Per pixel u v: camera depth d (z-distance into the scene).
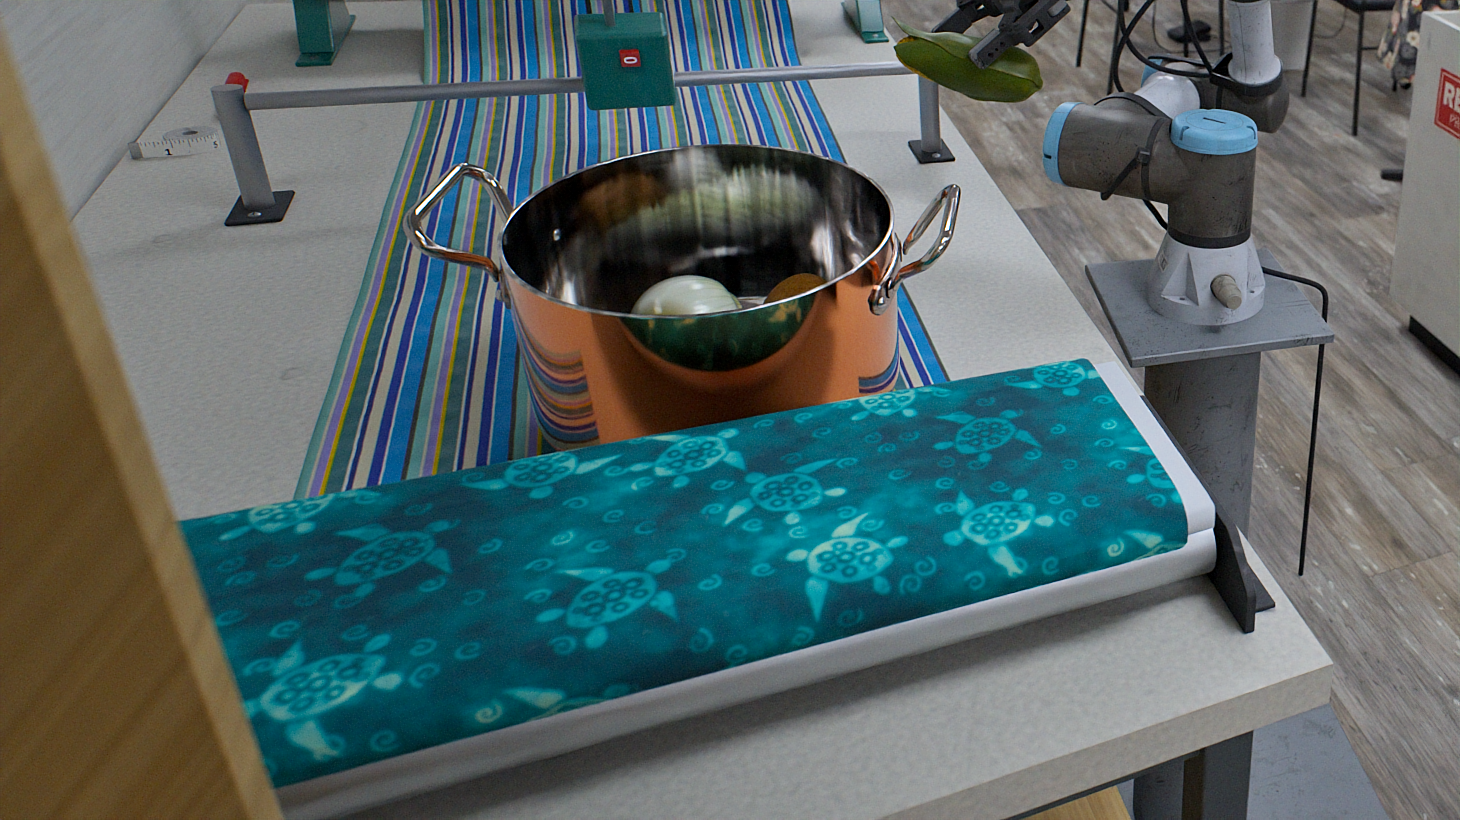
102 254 1.050
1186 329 1.292
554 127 1.399
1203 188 1.262
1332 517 2.301
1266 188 3.738
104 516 0.272
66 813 0.292
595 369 0.791
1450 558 2.228
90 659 0.282
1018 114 4.095
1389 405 2.682
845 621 0.649
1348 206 3.679
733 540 0.669
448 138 1.341
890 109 1.571
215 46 1.518
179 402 0.880
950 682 0.721
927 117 1.426
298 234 1.117
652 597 0.624
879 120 1.532
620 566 0.642
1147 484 0.753
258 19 1.623
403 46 1.590
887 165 1.406
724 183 0.987
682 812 0.624
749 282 1.035
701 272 1.014
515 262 0.848
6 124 0.243
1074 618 0.779
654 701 0.635
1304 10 4.785
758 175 0.991
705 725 0.674
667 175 0.961
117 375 0.274
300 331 0.977
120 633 0.283
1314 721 1.829
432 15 1.548
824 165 0.982
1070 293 1.173
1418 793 1.745
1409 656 1.991
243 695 0.544
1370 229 3.540
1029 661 0.742
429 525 0.655
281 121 1.337
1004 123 4.004
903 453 0.756
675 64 1.619
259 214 1.130
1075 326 1.117
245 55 1.502
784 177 0.993
